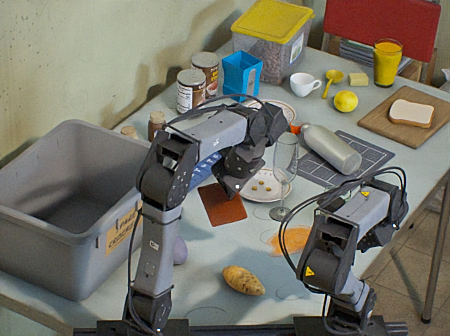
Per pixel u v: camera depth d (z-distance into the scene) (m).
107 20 3.072
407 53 3.761
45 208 2.821
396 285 3.875
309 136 3.092
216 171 2.536
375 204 2.274
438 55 4.278
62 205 2.881
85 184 2.891
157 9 3.271
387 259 3.981
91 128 2.806
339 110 3.272
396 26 3.747
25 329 3.215
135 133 3.038
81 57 3.023
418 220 4.164
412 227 4.126
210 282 2.682
